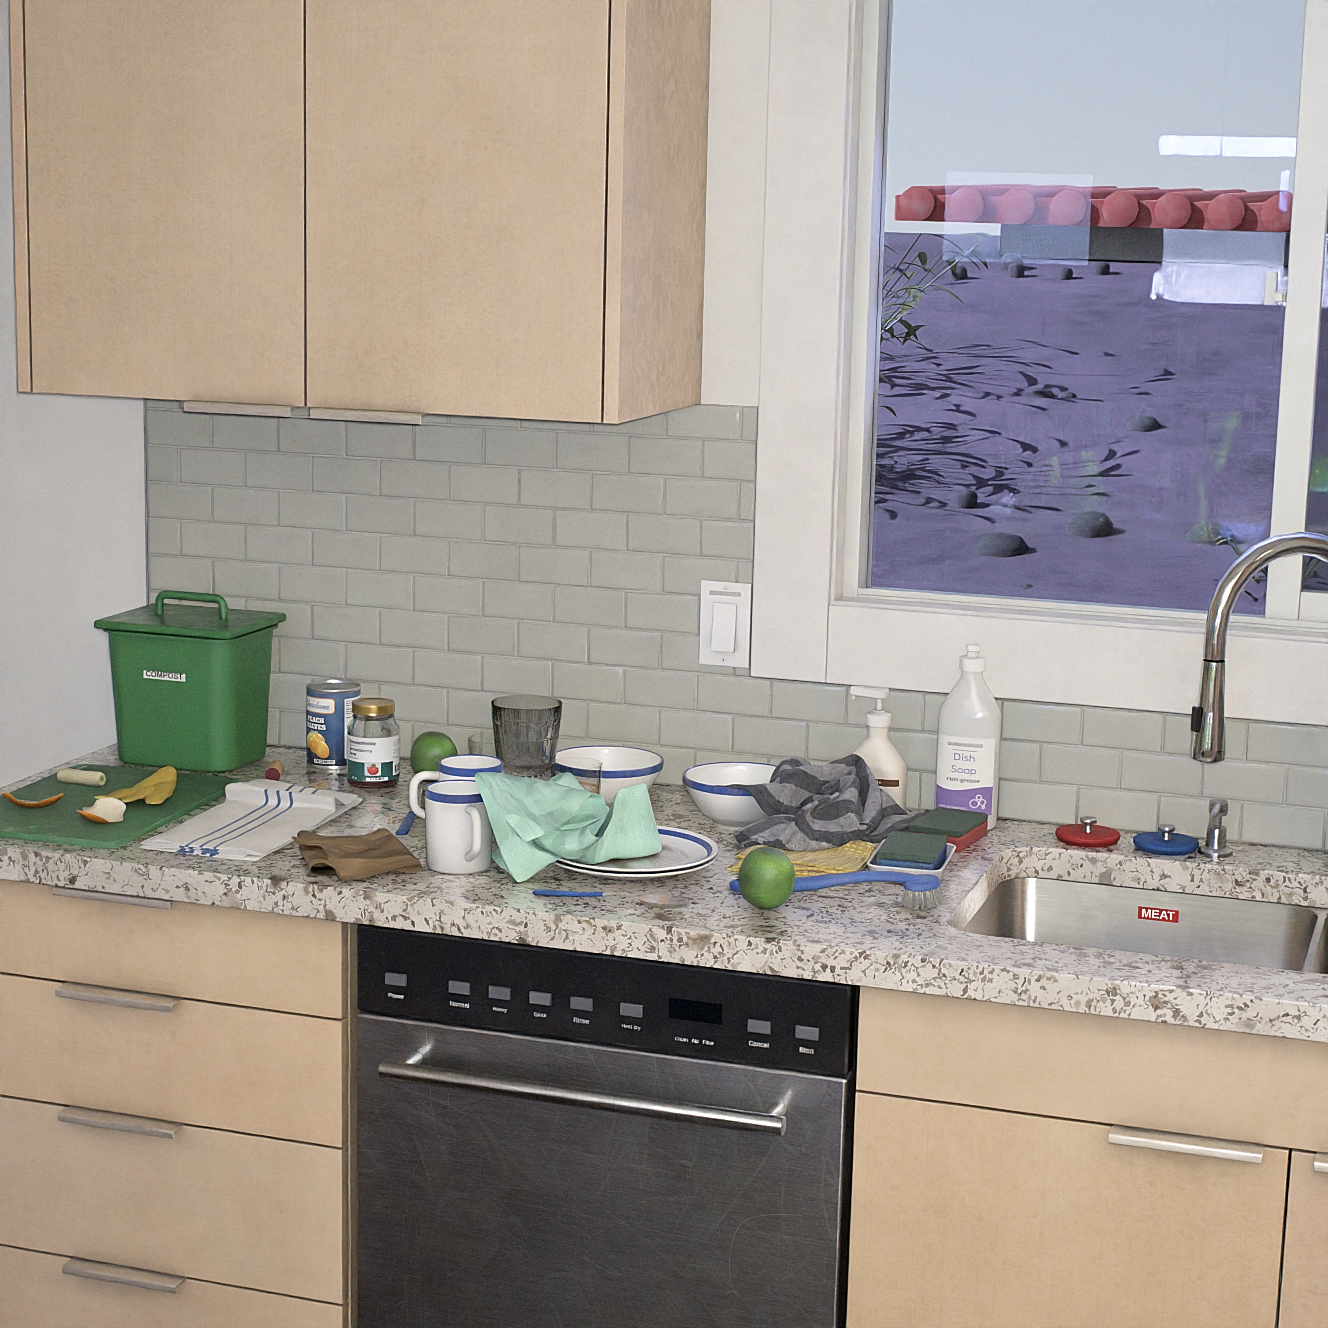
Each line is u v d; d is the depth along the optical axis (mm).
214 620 3473
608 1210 2912
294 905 2942
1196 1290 2705
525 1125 2927
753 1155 2842
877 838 3163
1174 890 3128
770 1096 2823
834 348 3264
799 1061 2804
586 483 3412
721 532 3363
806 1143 2819
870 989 2764
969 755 3228
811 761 3380
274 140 3122
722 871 3028
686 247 3237
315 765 3502
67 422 3660
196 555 3620
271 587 3591
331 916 2929
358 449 3511
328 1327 3062
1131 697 3219
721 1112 2783
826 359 3270
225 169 3150
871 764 3274
